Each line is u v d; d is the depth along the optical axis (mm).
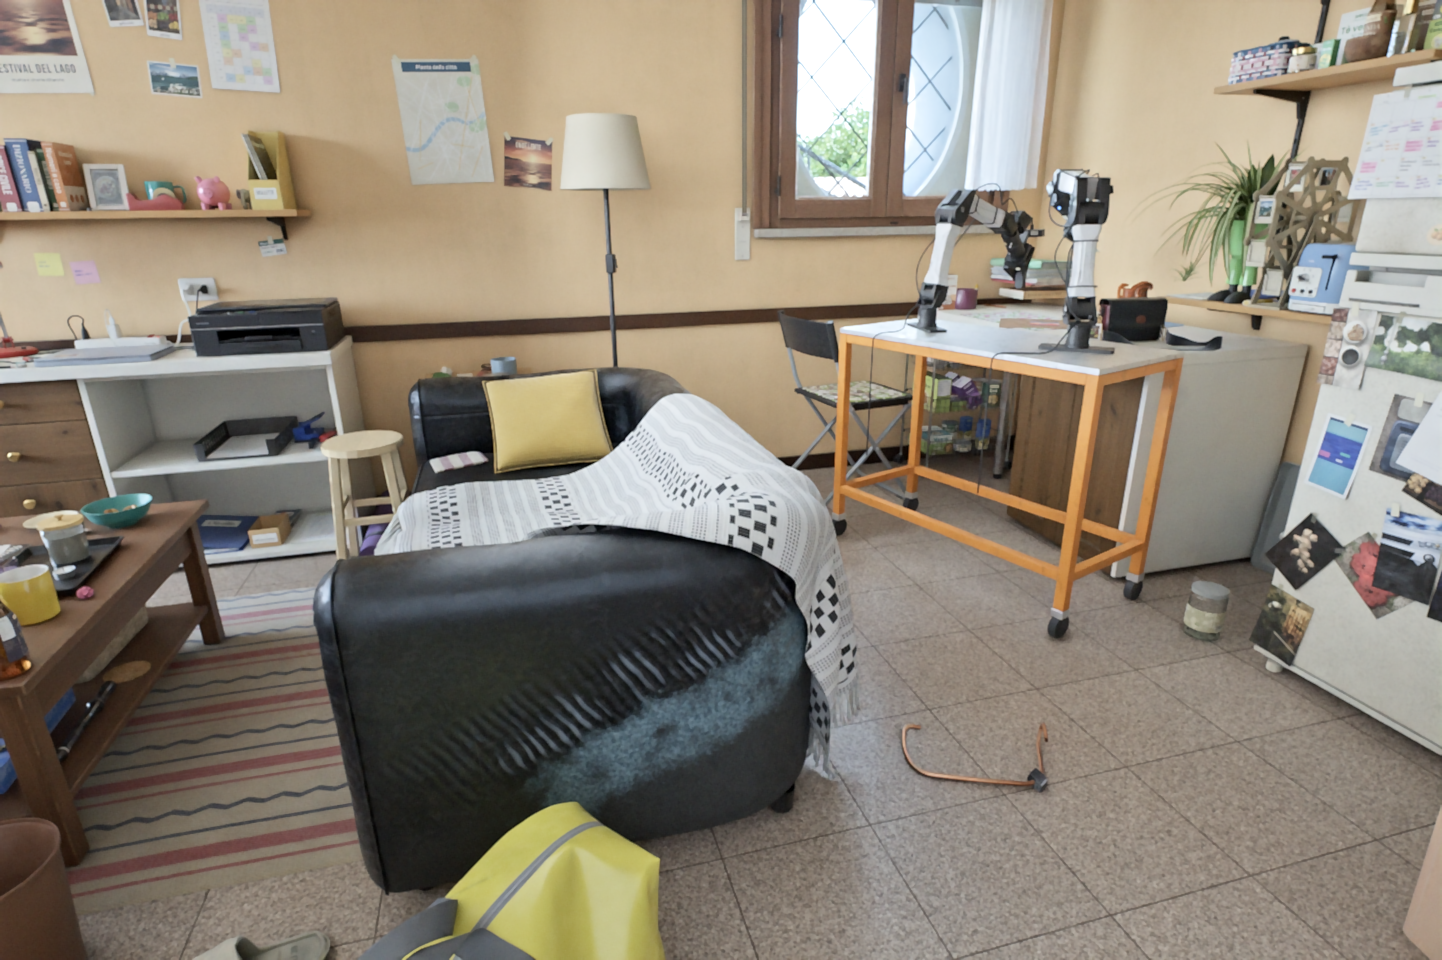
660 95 3038
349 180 2848
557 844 1079
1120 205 3166
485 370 3016
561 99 2950
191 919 1371
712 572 1304
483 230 3021
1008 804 1614
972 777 1674
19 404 2435
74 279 2720
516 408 2471
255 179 2670
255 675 2092
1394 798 1618
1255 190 2378
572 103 2964
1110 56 3140
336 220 2877
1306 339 2484
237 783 1693
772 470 1552
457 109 2868
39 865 1270
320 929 1349
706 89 3075
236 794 1660
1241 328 2700
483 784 1317
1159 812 1588
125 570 1745
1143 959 1278
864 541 2908
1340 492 1821
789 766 1553
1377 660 1782
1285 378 2479
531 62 2884
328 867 1477
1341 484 1819
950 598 2474
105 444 2555
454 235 2999
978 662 2122
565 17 2868
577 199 3076
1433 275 1607
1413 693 1715
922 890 1413
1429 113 1575
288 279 2896
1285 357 2454
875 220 3431
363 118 2798
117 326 2724
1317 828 1542
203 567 2181
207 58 2625
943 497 3343
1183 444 2452
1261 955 1282
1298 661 1968
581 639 1273
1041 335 2506
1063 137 3440
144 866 1478
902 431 3758
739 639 1361
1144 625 2300
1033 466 2910
